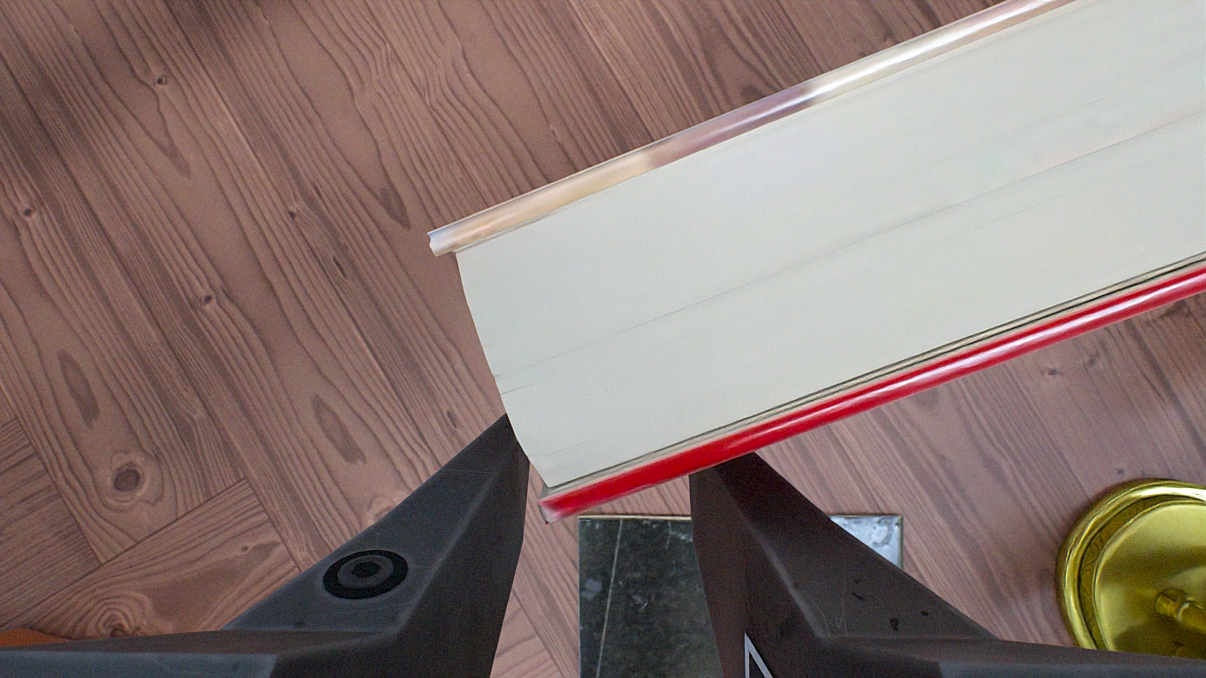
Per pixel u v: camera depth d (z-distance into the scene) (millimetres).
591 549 393
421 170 404
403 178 404
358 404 404
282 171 407
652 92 399
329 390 404
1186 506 364
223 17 410
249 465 406
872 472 391
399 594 76
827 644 68
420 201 404
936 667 50
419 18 405
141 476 409
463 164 403
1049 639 386
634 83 399
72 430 411
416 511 91
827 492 392
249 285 407
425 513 91
